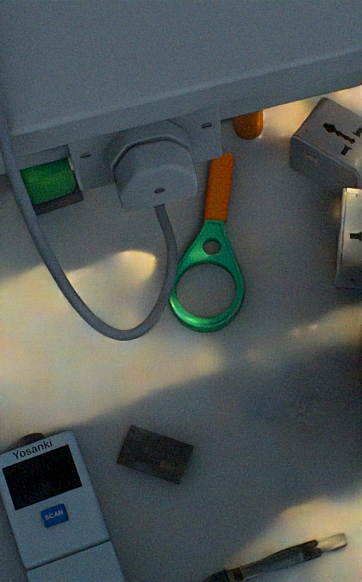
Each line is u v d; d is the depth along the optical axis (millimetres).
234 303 1096
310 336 1093
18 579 1034
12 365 1098
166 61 697
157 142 739
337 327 1095
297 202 1137
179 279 1113
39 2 715
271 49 696
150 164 734
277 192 1142
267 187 1144
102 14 710
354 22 699
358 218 1067
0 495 1059
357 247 1058
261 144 1159
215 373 1086
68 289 745
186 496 1051
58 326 1109
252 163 1153
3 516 1053
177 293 1113
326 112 1104
